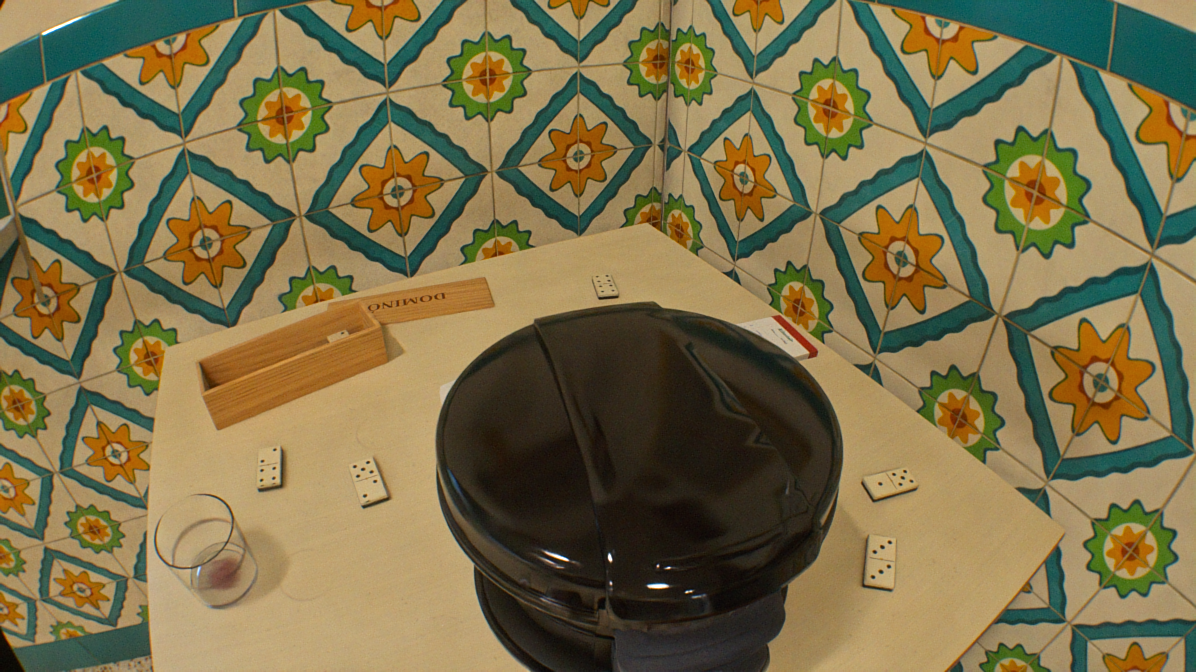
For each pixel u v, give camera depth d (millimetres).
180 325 691
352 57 670
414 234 838
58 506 646
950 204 575
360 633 345
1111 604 449
